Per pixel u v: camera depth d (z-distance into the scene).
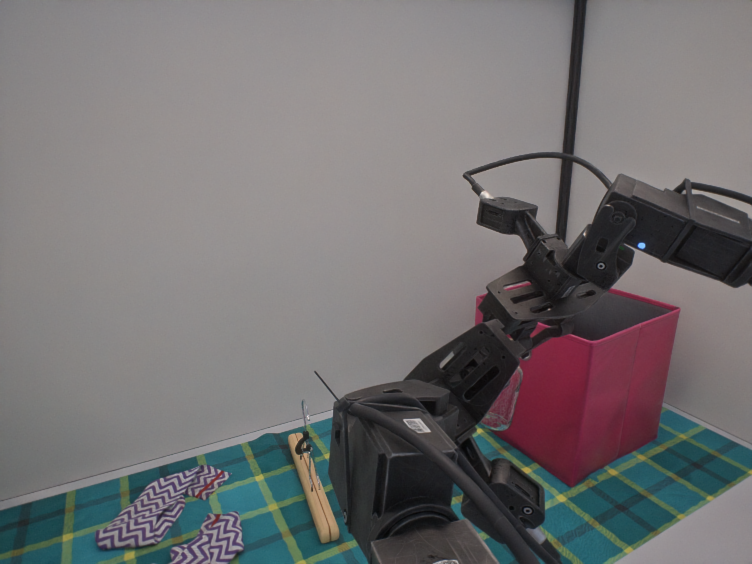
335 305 1.057
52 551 0.737
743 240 0.361
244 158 0.892
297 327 1.029
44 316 0.805
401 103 1.009
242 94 0.863
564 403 0.839
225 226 0.907
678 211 0.371
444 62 1.031
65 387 0.847
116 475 0.909
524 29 1.104
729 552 0.717
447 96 1.055
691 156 0.990
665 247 0.383
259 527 0.786
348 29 0.920
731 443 0.968
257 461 0.946
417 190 1.080
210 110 0.845
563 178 1.267
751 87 0.875
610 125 1.142
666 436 0.998
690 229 0.385
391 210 1.062
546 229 1.295
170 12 0.779
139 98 0.790
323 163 0.964
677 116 1.002
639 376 0.890
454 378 0.464
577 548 0.735
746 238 0.361
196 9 0.795
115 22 0.748
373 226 1.052
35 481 0.862
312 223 0.986
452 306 1.211
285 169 0.932
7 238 0.754
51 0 0.704
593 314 1.071
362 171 1.008
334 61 0.923
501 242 1.233
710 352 1.015
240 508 0.827
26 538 0.761
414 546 0.206
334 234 1.014
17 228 0.757
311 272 1.012
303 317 1.029
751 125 0.885
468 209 1.158
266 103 0.885
